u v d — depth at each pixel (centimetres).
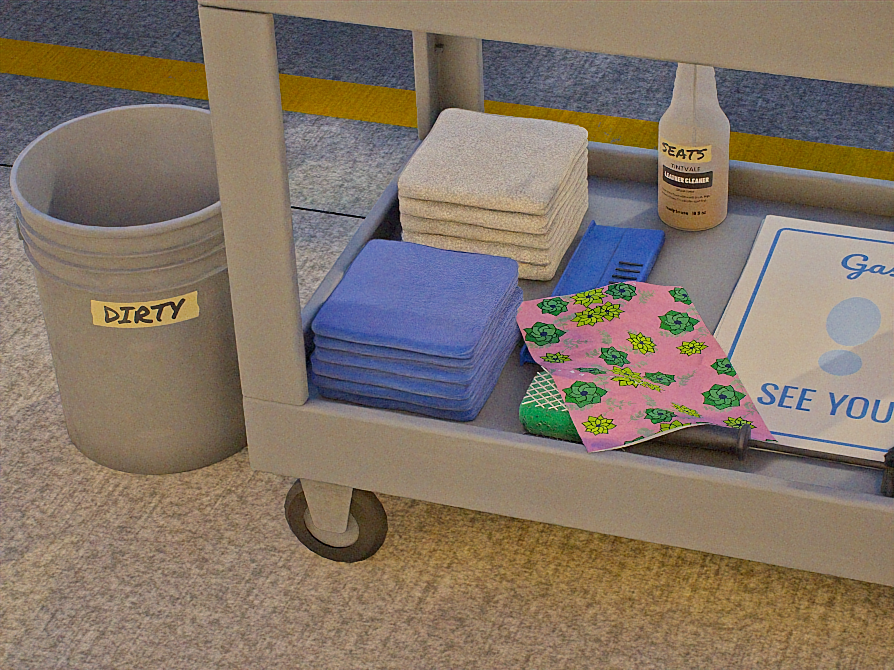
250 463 259.6
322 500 264.6
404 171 277.9
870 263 276.5
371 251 265.6
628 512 245.2
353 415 250.7
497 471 248.1
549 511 248.8
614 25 213.3
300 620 263.0
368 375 255.2
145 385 277.8
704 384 257.6
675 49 212.6
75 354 278.7
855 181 286.1
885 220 285.8
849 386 256.4
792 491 236.8
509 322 263.6
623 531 246.9
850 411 252.6
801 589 263.7
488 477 249.0
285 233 239.7
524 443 245.2
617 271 275.7
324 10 222.8
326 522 266.3
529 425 251.3
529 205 271.4
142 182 293.3
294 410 252.8
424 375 252.6
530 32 216.6
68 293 272.7
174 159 291.4
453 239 278.3
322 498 264.4
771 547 241.5
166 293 270.5
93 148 288.6
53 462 289.3
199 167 290.9
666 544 246.1
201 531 276.8
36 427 295.5
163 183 293.5
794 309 269.2
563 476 245.4
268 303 245.5
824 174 287.7
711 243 283.1
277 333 247.4
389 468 252.9
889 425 250.2
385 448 251.5
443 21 219.1
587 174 297.8
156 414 280.5
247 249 242.4
